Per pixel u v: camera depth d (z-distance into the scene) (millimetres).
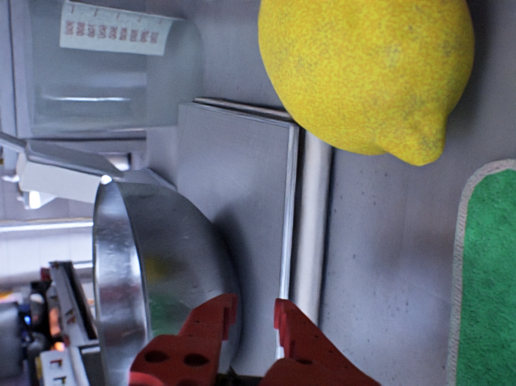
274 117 295
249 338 316
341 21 158
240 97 373
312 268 277
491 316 183
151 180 541
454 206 203
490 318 184
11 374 3006
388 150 175
